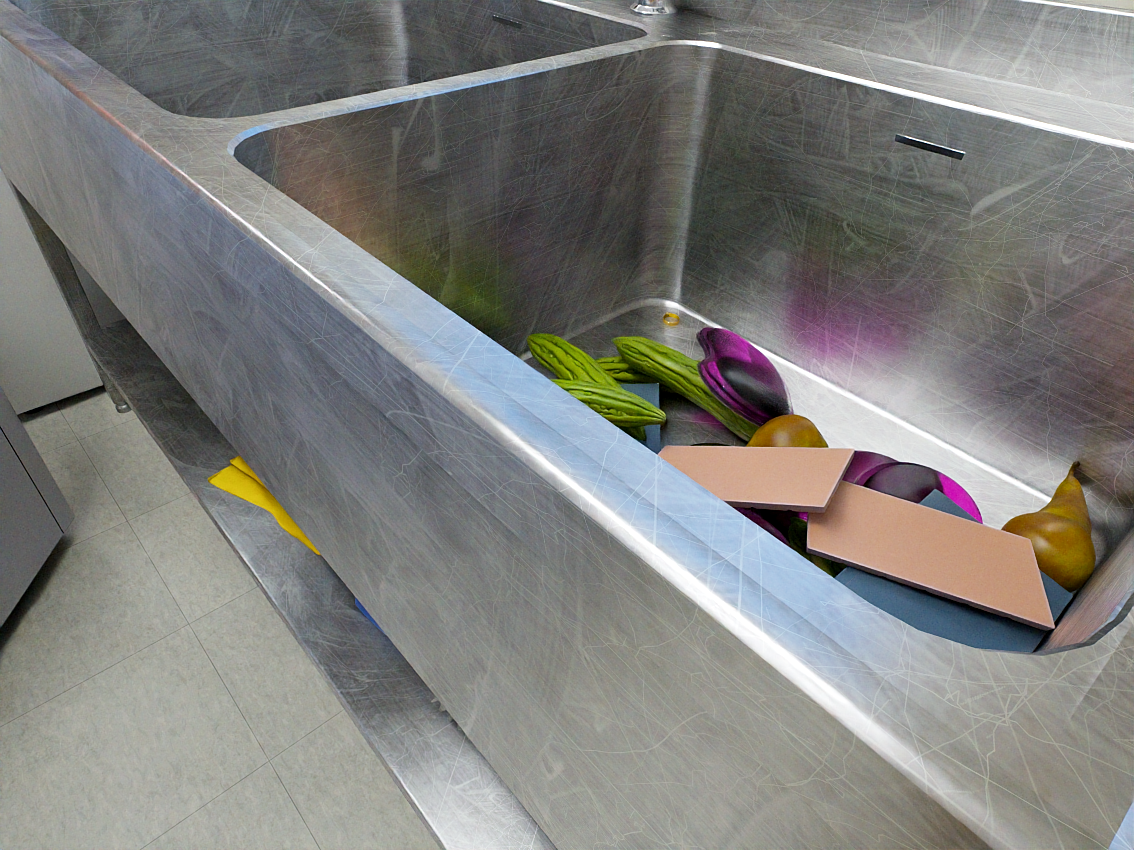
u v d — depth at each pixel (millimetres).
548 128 688
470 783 866
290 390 479
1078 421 614
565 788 391
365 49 1102
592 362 694
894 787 187
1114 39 577
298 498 591
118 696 1157
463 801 851
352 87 1114
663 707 273
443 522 368
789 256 757
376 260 374
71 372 1654
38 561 1291
